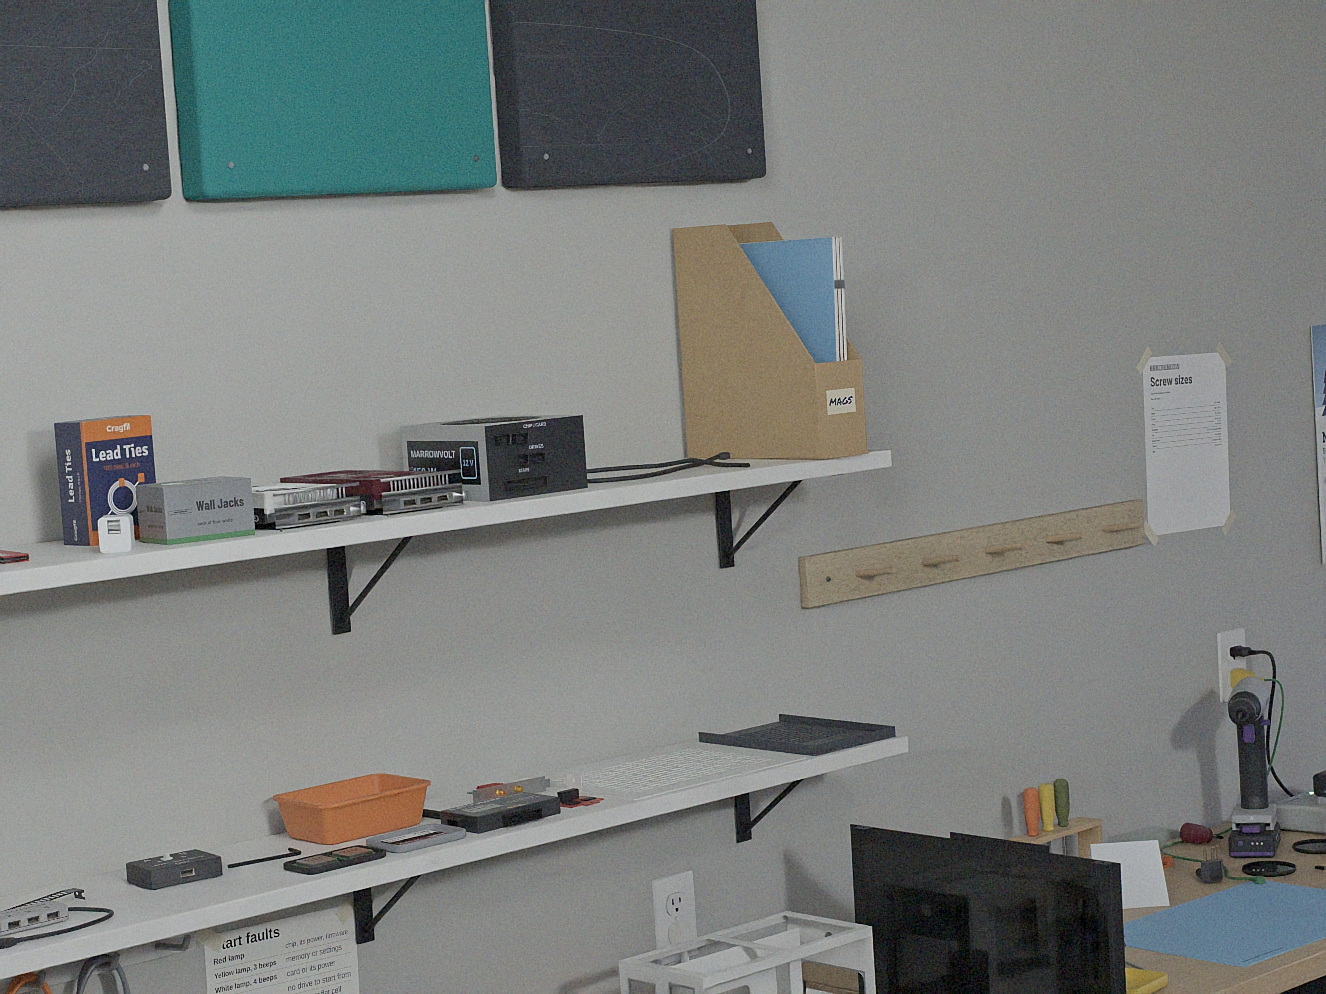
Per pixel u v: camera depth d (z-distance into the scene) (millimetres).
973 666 3954
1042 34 4036
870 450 3470
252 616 3100
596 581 3454
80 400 2943
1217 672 4361
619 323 3473
